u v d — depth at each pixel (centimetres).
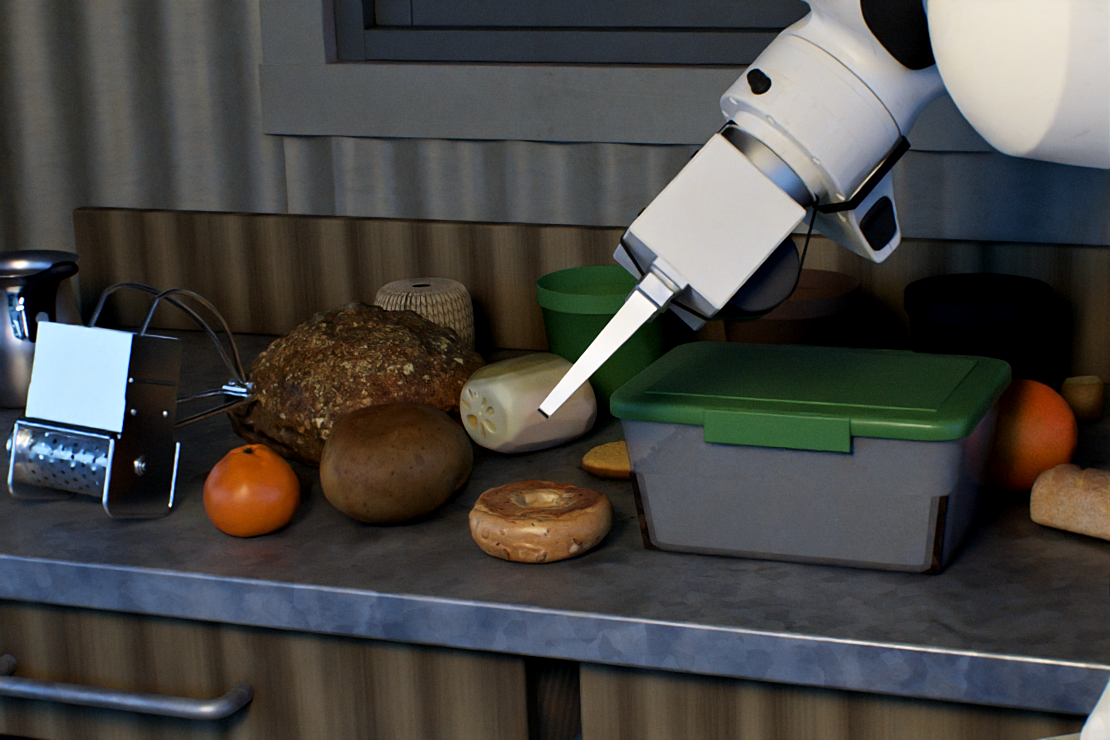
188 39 193.3
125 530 145.1
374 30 188.0
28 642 145.1
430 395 157.2
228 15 191.1
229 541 142.3
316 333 158.3
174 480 147.7
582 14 183.7
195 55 193.7
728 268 119.5
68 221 202.8
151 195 199.1
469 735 135.3
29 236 202.8
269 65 189.7
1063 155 74.6
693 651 126.5
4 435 167.0
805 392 133.6
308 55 188.4
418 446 140.5
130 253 195.8
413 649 135.2
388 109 186.9
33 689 141.1
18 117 200.2
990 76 73.1
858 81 121.4
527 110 182.6
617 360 164.6
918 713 125.4
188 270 194.2
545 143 184.5
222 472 141.8
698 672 126.7
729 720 129.6
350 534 142.7
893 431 128.4
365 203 191.2
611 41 181.0
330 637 137.0
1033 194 171.6
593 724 132.7
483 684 134.1
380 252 187.4
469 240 184.3
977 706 124.1
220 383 178.8
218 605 136.9
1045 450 141.8
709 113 177.4
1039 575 131.2
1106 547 135.3
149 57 194.9
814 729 127.8
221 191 196.6
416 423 141.6
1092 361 168.8
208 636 140.1
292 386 155.7
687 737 130.8
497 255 183.7
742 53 177.5
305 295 190.8
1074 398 159.0
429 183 187.8
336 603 133.9
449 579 134.2
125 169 198.9
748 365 140.0
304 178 193.6
